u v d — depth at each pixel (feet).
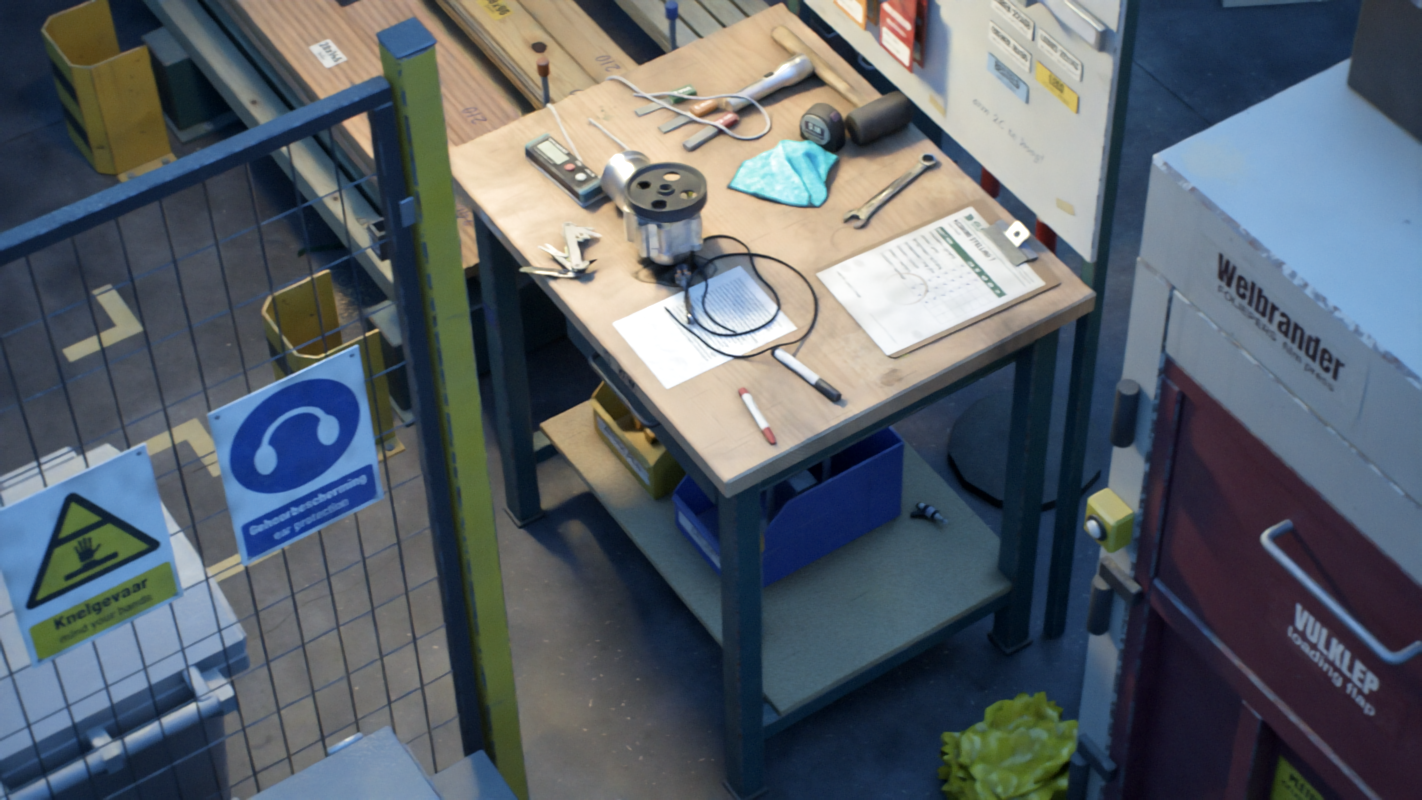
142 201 9.674
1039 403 14.647
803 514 15.490
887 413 13.672
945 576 15.783
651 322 14.008
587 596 16.590
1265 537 11.669
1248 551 12.126
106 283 18.552
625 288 14.186
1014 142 14.061
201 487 17.280
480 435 11.466
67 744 12.518
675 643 16.327
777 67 15.345
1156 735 13.892
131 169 19.294
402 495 17.185
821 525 15.679
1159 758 13.974
